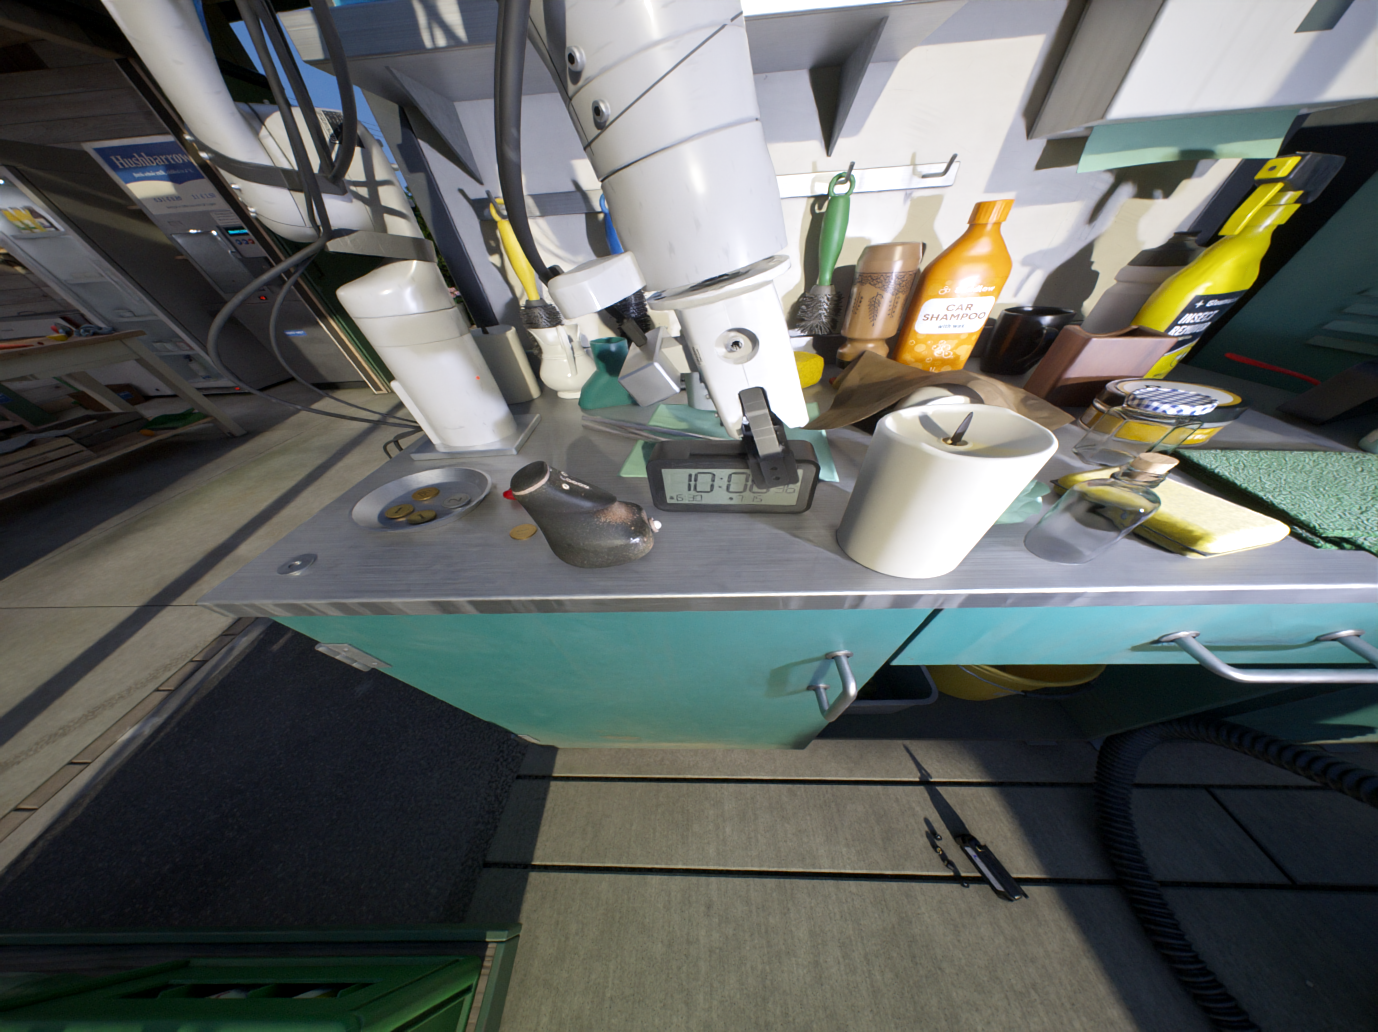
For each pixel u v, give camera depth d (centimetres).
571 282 16.7
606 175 15.6
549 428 51.6
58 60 234.9
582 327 65.4
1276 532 24.9
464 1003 45.0
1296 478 31.4
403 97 42.9
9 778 89.7
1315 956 58.4
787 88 44.1
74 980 45.6
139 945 51.9
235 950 51.0
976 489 19.4
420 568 29.9
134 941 51.2
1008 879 64.0
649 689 46.9
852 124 46.3
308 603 27.9
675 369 22.6
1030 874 67.4
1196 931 61.1
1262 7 32.4
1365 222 44.8
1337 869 65.8
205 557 154.8
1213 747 81.5
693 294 18.1
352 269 289.7
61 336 193.9
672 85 12.7
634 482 38.8
